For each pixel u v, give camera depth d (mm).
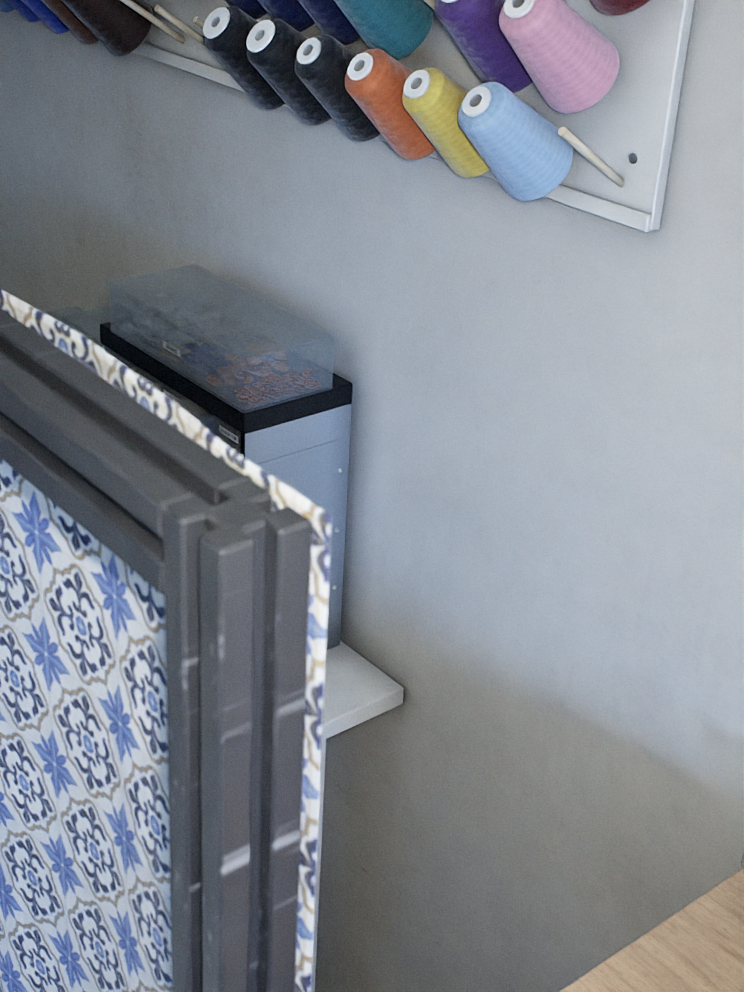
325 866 1979
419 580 1623
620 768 1438
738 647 1270
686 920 1160
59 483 570
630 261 1248
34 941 922
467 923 1735
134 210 1909
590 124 1224
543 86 1161
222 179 1722
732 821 1334
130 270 1962
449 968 1795
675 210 1195
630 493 1324
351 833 1898
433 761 1699
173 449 544
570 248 1300
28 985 953
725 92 1125
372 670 1726
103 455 537
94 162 1960
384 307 1539
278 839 560
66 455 558
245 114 1647
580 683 1451
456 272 1432
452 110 1235
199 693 534
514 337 1391
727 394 1203
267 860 567
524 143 1191
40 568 749
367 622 1731
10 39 2058
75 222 2052
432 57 1356
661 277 1226
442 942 1792
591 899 1532
